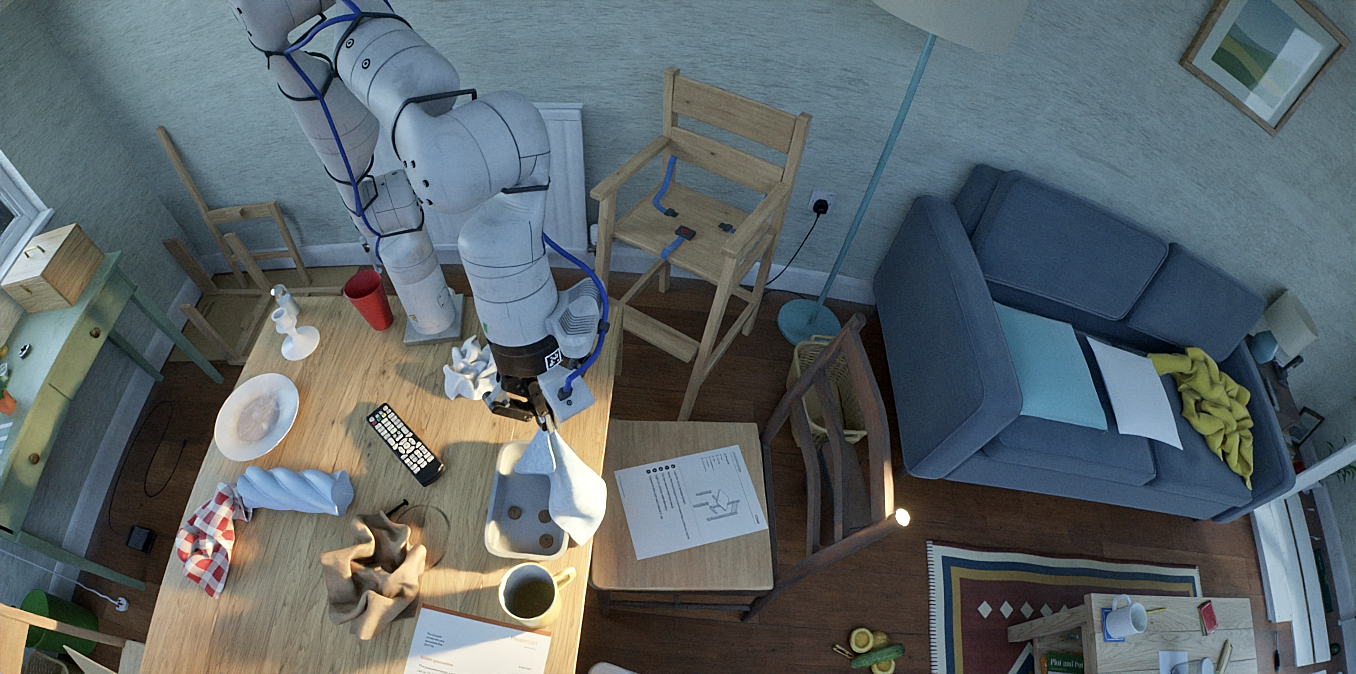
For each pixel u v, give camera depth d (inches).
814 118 51.59
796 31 42.24
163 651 30.06
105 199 56.76
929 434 53.89
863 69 44.29
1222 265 45.10
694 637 58.74
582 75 51.23
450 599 31.51
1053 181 48.36
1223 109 26.60
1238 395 45.98
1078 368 47.49
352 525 31.21
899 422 61.72
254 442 35.85
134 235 64.95
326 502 31.72
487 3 43.31
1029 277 52.79
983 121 45.08
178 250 71.54
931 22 28.75
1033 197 44.37
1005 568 59.73
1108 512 62.40
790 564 61.69
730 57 46.71
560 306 17.86
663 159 54.96
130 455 70.54
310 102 17.45
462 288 80.03
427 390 37.44
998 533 62.06
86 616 57.38
